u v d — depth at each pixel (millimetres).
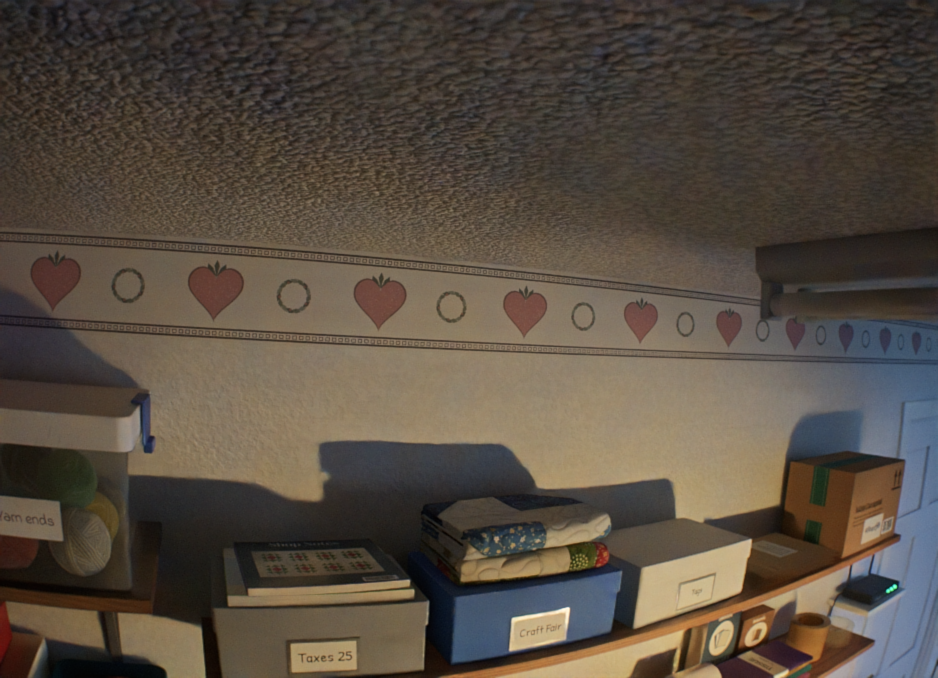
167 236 835
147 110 323
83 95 288
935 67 190
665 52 237
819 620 1266
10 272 735
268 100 319
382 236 798
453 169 459
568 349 1093
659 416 1178
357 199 578
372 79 291
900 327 1594
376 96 314
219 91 302
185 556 838
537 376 1070
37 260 753
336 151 420
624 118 324
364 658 729
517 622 816
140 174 476
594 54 248
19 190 509
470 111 333
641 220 598
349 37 244
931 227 460
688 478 1213
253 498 883
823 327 1404
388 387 967
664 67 252
